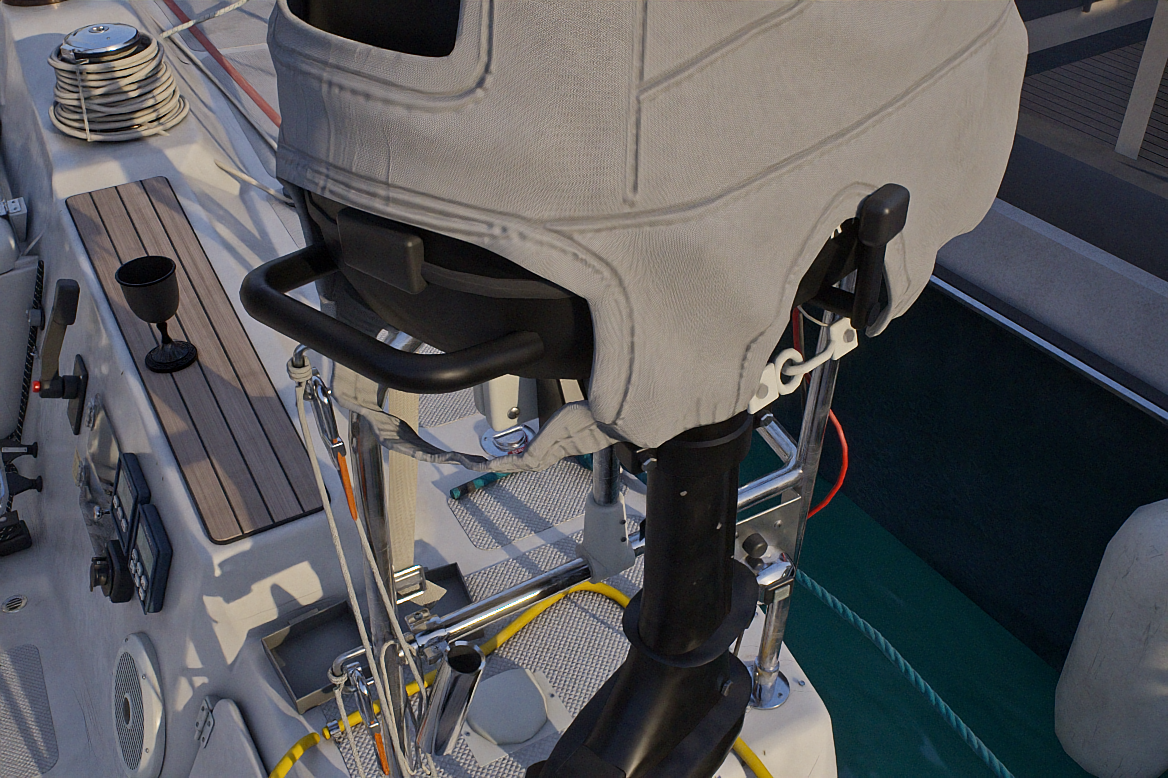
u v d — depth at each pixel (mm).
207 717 1465
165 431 1612
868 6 506
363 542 912
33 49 2595
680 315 523
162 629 1548
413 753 1317
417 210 473
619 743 963
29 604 2071
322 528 1469
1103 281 1998
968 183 670
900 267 619
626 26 442
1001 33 625
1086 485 2164
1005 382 2237
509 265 496
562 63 443
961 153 613
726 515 908
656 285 509
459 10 454
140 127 2344
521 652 1433
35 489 2290
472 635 1445
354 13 487
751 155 495
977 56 602
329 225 545
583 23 437
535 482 1688
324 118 478
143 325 1830
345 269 568
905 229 602
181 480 1533
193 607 1442
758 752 1315
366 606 1503
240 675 1458
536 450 554
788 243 533
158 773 1557
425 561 1566
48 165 2291
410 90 451
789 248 535
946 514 2643
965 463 2472
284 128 523
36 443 2284
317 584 1482
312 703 1367
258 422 1622
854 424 2809
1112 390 1972
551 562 1558
